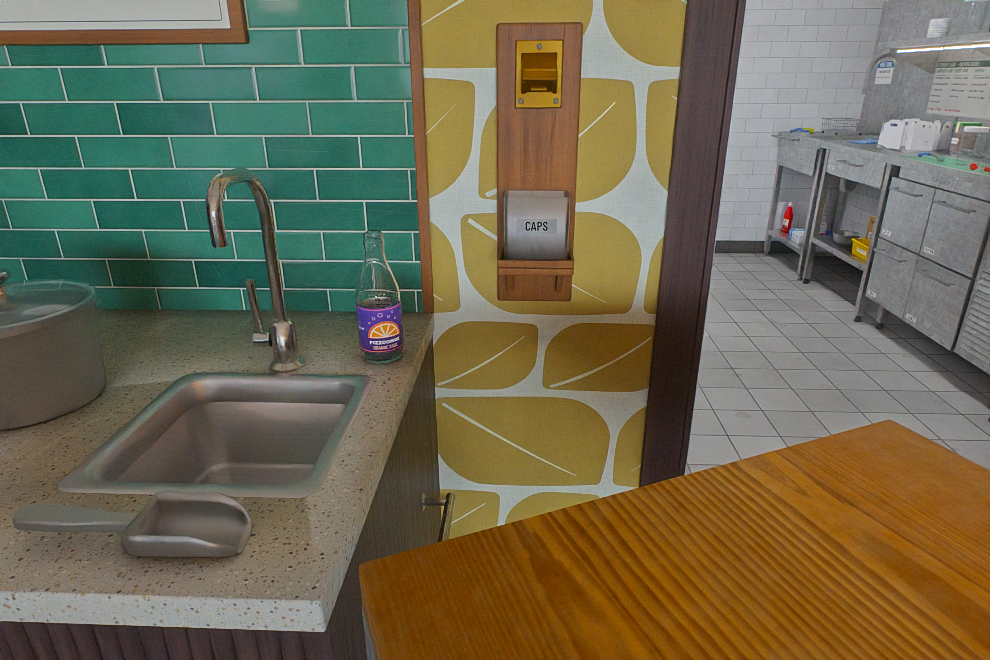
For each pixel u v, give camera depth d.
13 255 1.058
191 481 0.833
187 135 0.970
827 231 4.650
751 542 0.429
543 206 0.913
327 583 0.495
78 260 1.056
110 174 0.998
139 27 0.900
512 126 0.933
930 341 3.229
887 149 3.367
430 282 1.038
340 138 0.961
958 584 0.393
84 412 0.750
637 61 0.912
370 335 0.853
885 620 0.367
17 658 0.547
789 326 3.430
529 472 1.189
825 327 3.414
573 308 1.061
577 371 1.105
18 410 0.706
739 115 4.479
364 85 0.931
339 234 1.019
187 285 1.064
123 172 0.996
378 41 0.907
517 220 0.923
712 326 3.435
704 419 2.505
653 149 0.957
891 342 3.219
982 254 2.548
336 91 0.936
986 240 2.526
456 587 0.392
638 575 0.401
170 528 0.550
